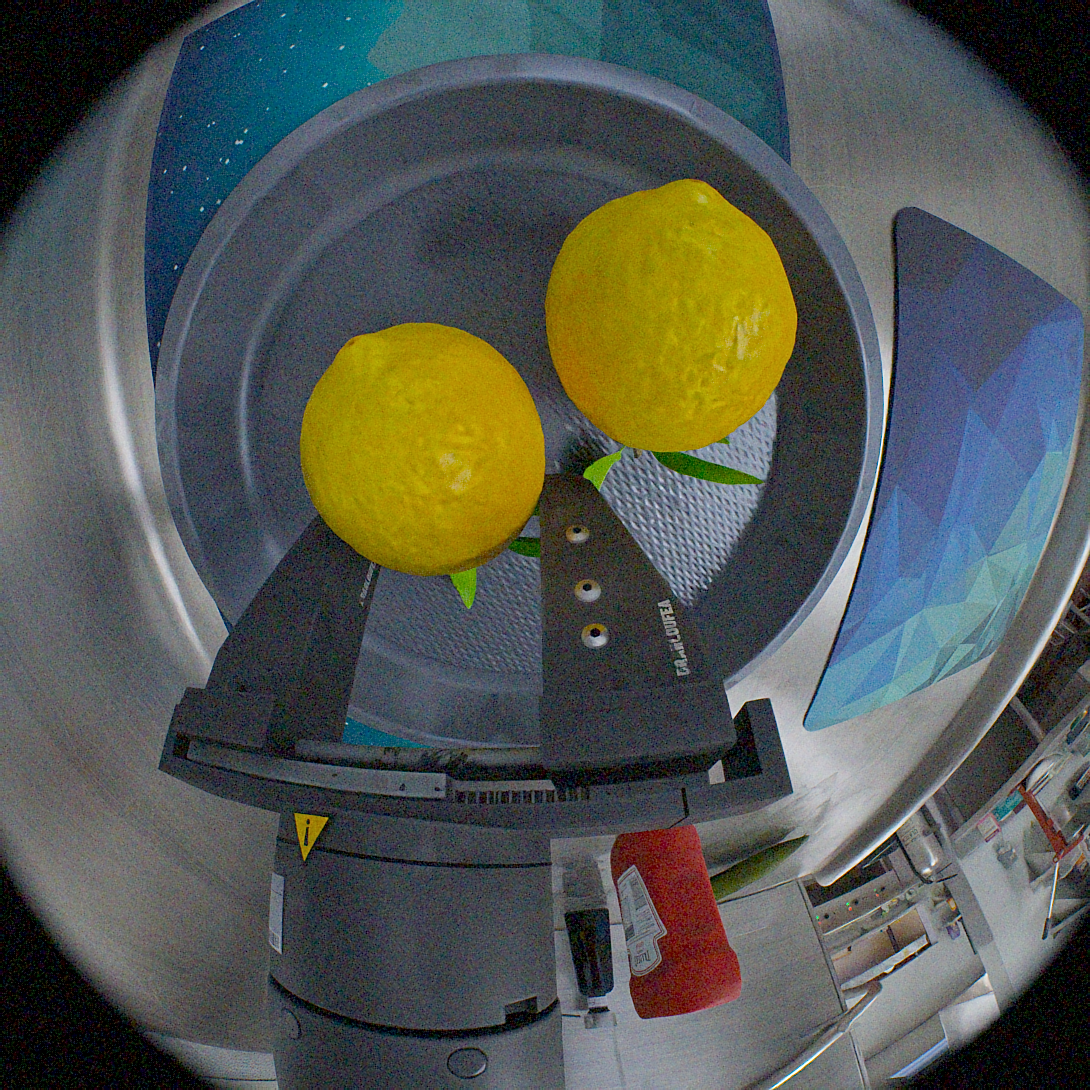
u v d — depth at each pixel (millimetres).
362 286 119
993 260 113
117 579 125
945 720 323
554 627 93
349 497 86
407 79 67
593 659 87
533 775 86
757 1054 257
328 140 72
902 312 132
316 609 101
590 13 71
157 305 105
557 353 99
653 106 75
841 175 105
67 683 85
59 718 76
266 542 156
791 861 460
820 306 115
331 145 74
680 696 73
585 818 65
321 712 95
